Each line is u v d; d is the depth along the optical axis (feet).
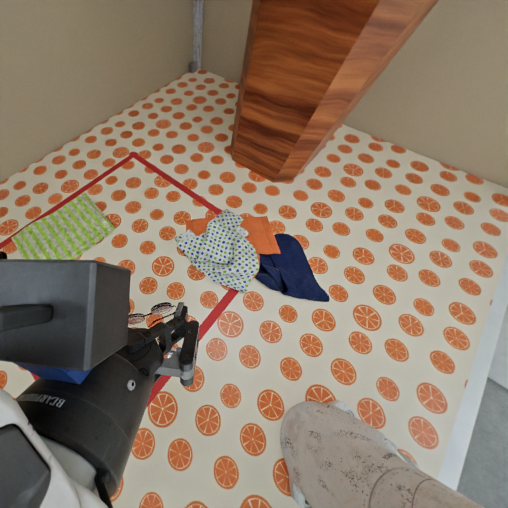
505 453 3.056
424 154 1.752
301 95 1.104
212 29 2.166
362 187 1.631
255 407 1.029
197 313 1.243
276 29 0.979
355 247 1.401
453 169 1.681
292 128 1.263
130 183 1.740
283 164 1.492
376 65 0.919
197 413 1.027
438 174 1.663
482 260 1.328
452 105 1.476
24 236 1.484
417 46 1.401
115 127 2.094
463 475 2.969
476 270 1.300
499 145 1.461
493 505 2.830
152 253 1.436
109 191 1.708
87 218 1.535
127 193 1.691
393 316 1.196
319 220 1.508
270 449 0.957
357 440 0.725
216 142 1.935
